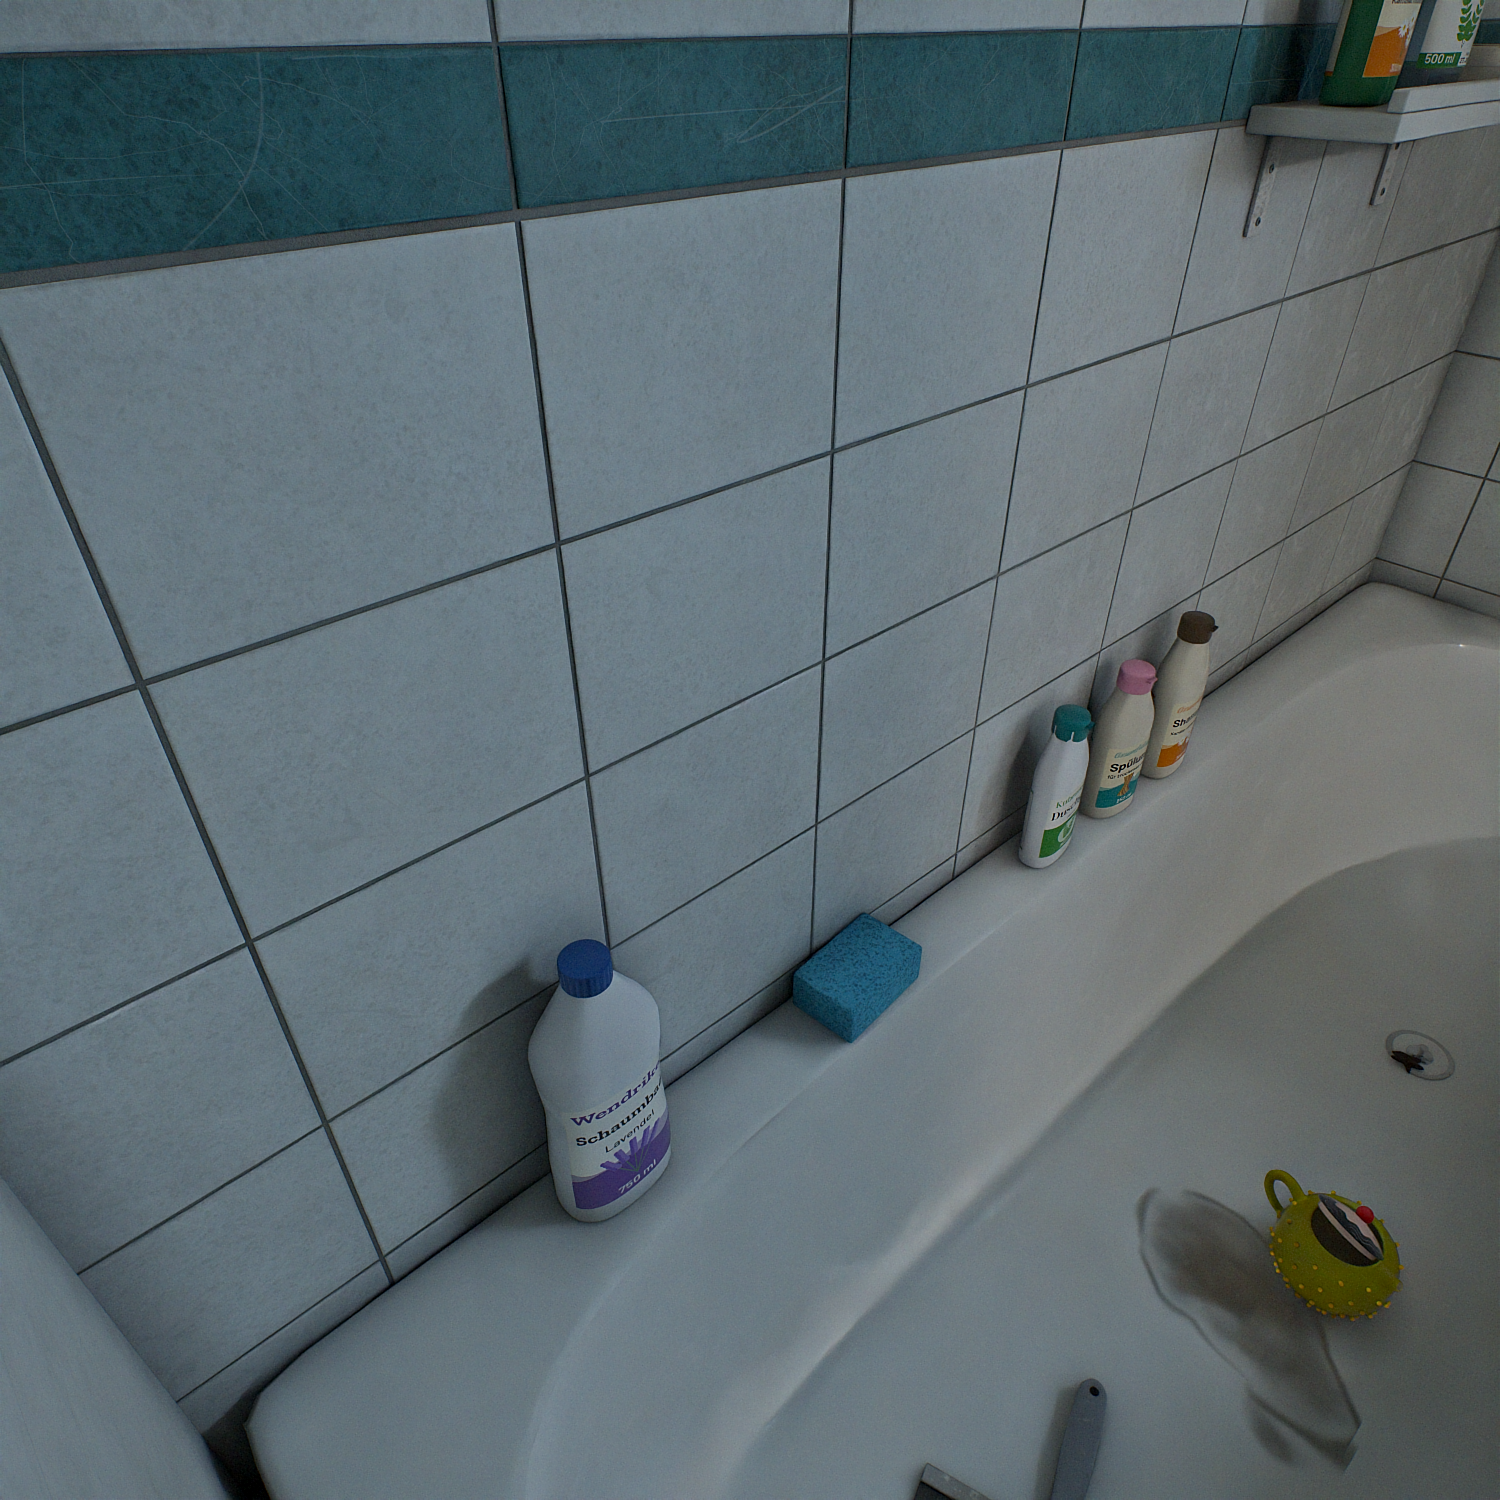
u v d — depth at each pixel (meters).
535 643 0.540
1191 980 1.406
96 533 0.380
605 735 0.604
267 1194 0.583
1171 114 0.711
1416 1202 1.186
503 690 0.539
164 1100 0.508
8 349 0.339
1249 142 0.794
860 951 0.882
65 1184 0.492
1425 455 1.434
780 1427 0.968
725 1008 0.835
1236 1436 0.992
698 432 0.551
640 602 0.577
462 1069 0.649
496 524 0.492
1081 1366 1.044
